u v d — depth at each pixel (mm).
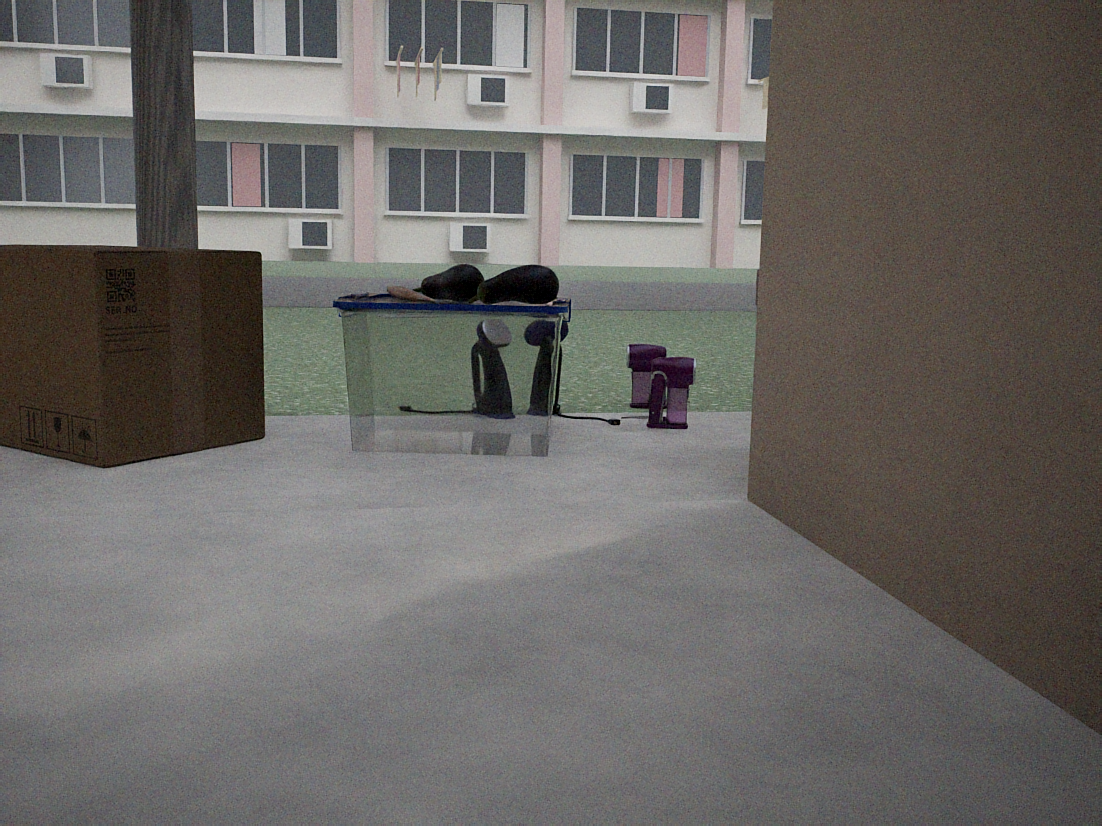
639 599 1741
